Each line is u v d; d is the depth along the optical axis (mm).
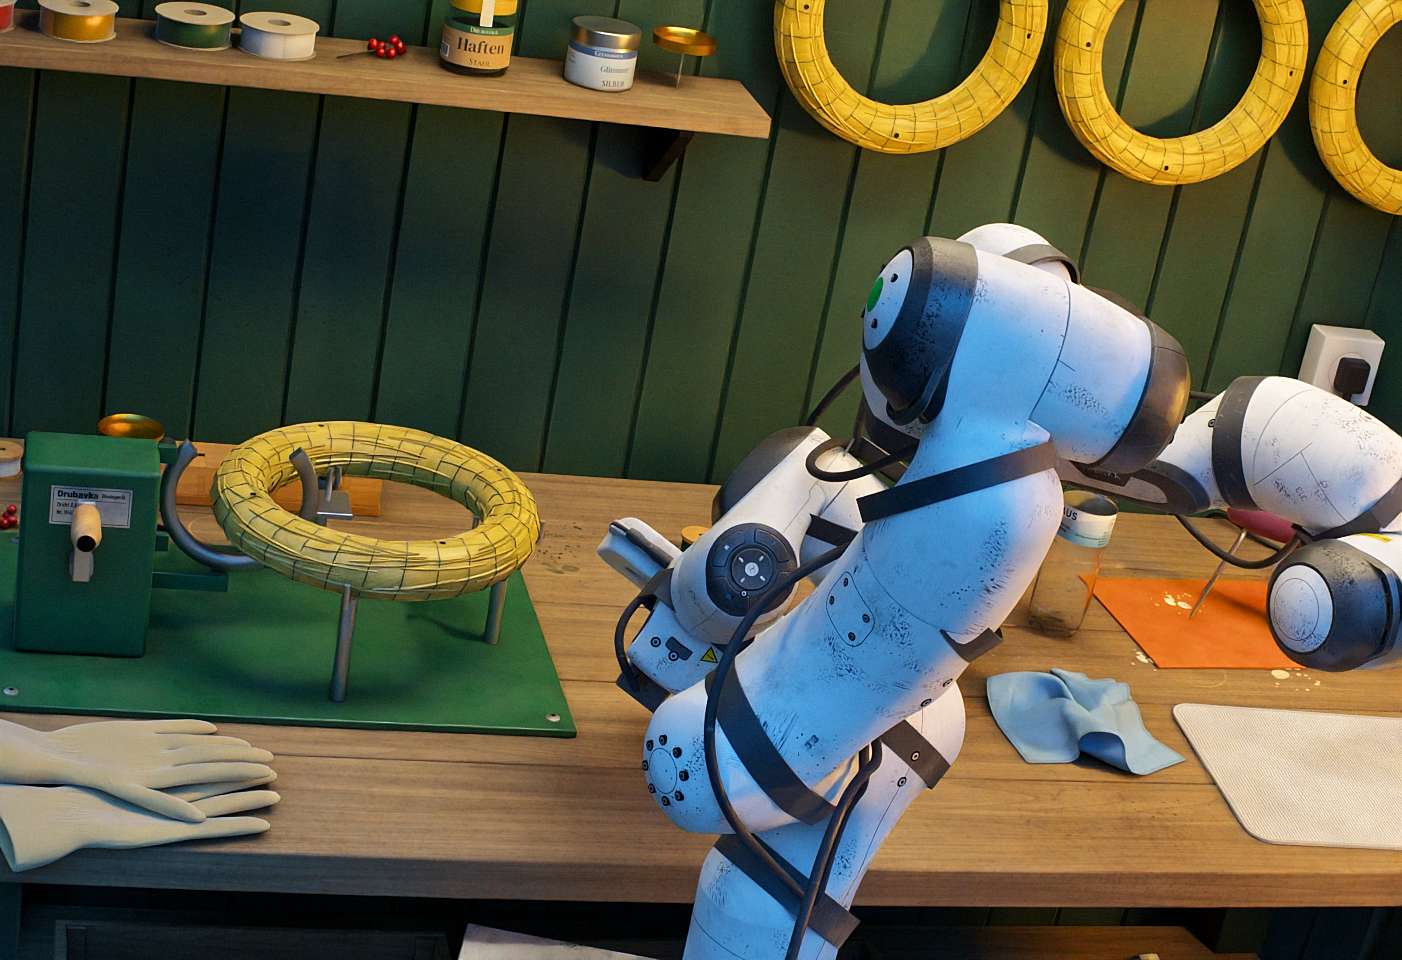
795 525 1870
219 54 2370
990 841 2161
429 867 1986
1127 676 2509
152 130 2501
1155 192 2793
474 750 2149
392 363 2672
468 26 2421
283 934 2593
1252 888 2196
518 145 2599
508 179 2612
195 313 2596
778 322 2756
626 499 2691
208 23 2361
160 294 2578
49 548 2104
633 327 2720
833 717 1624
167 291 2579
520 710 2212
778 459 1903
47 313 2558
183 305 2589
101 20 2336
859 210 2720
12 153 2477
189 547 2204
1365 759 2420
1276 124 2707
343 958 2623
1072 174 2760
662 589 1968
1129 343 1552
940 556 1534
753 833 1760
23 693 2079
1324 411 1967
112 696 2103
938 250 1536
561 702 2238
